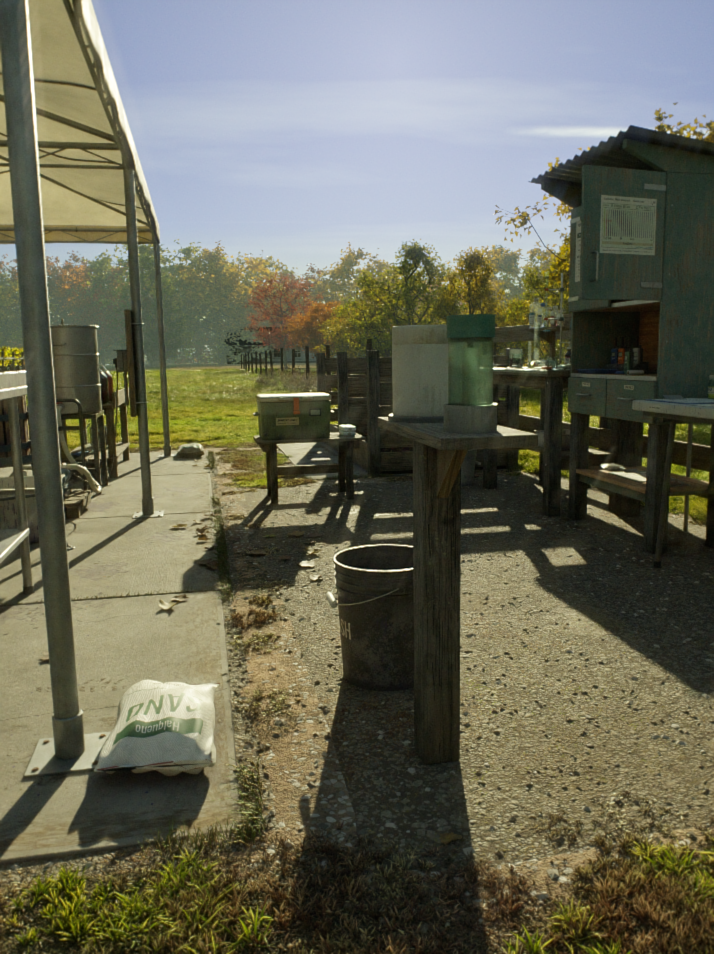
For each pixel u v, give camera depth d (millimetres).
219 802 1674
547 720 2024
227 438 9035
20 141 1640
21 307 1700
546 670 2344
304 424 5096
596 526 4271
